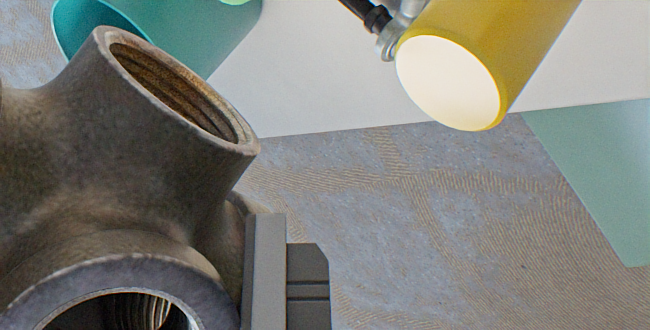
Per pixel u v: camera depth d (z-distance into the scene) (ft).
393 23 1.506
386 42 1.510
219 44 1.717
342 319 5.968
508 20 1.106
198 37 1.674
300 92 1.878
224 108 0.681
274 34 1.819
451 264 4.854
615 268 4.026
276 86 1.917
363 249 5.320
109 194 0.592
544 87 1.442
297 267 0.560
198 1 1.677
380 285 5.433
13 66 6.766
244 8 1.740
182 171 0.597
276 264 0.544
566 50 1.367
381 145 4.647
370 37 1.647
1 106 0.592
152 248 0.547
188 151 0.592
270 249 0.556
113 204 0.589
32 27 6.228
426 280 5.094
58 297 0.540
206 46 1.691
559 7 1.150
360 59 1.700
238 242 0.673
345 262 5.530
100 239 0.549
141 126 0.589
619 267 4.004
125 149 0.593
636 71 1.296
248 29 1.787
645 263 2.543
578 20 1.317
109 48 0.658
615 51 1.302
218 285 0.558
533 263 4.402
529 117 2.531
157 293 0.552
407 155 4.559
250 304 0.519
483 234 4.530
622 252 2.583
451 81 1.137
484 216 4.444
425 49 1.134
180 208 0.604
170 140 0.589
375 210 5.015
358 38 1.669
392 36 1.505
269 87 1.935
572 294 4.337
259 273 0.539
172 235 0.591
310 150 5.072
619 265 3.997
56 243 0.568
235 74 1.985
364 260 5.383
